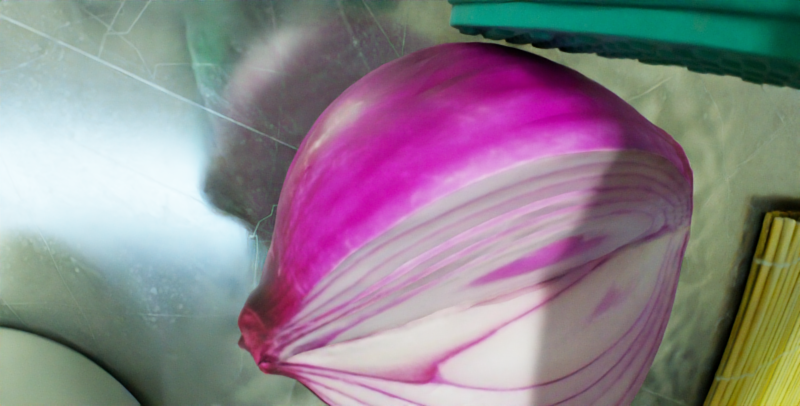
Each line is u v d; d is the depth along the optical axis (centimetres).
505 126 7.1
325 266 7.5
